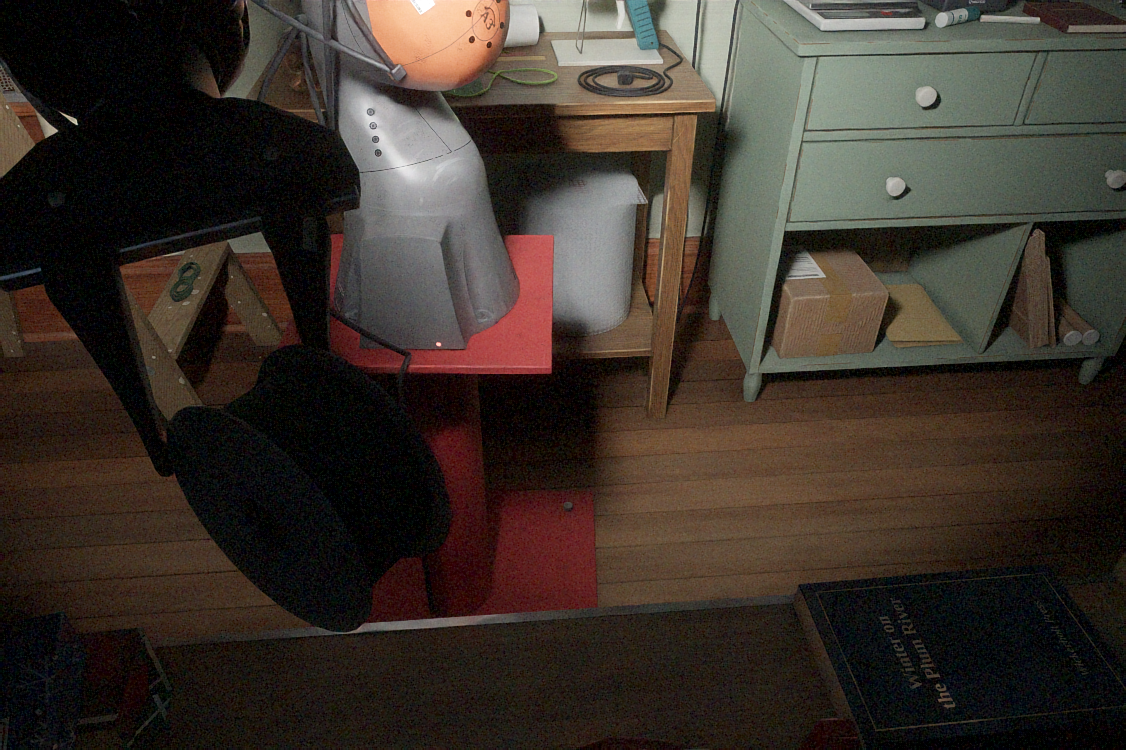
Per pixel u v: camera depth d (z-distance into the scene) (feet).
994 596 1.713
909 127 4.961
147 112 0.981
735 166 6.081
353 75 2.904
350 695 1.606
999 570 1.768
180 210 0.987
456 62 2.676
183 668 1.652
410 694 1.608
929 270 6.746
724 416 6.088
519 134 4.724
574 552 4.987
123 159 0.989
